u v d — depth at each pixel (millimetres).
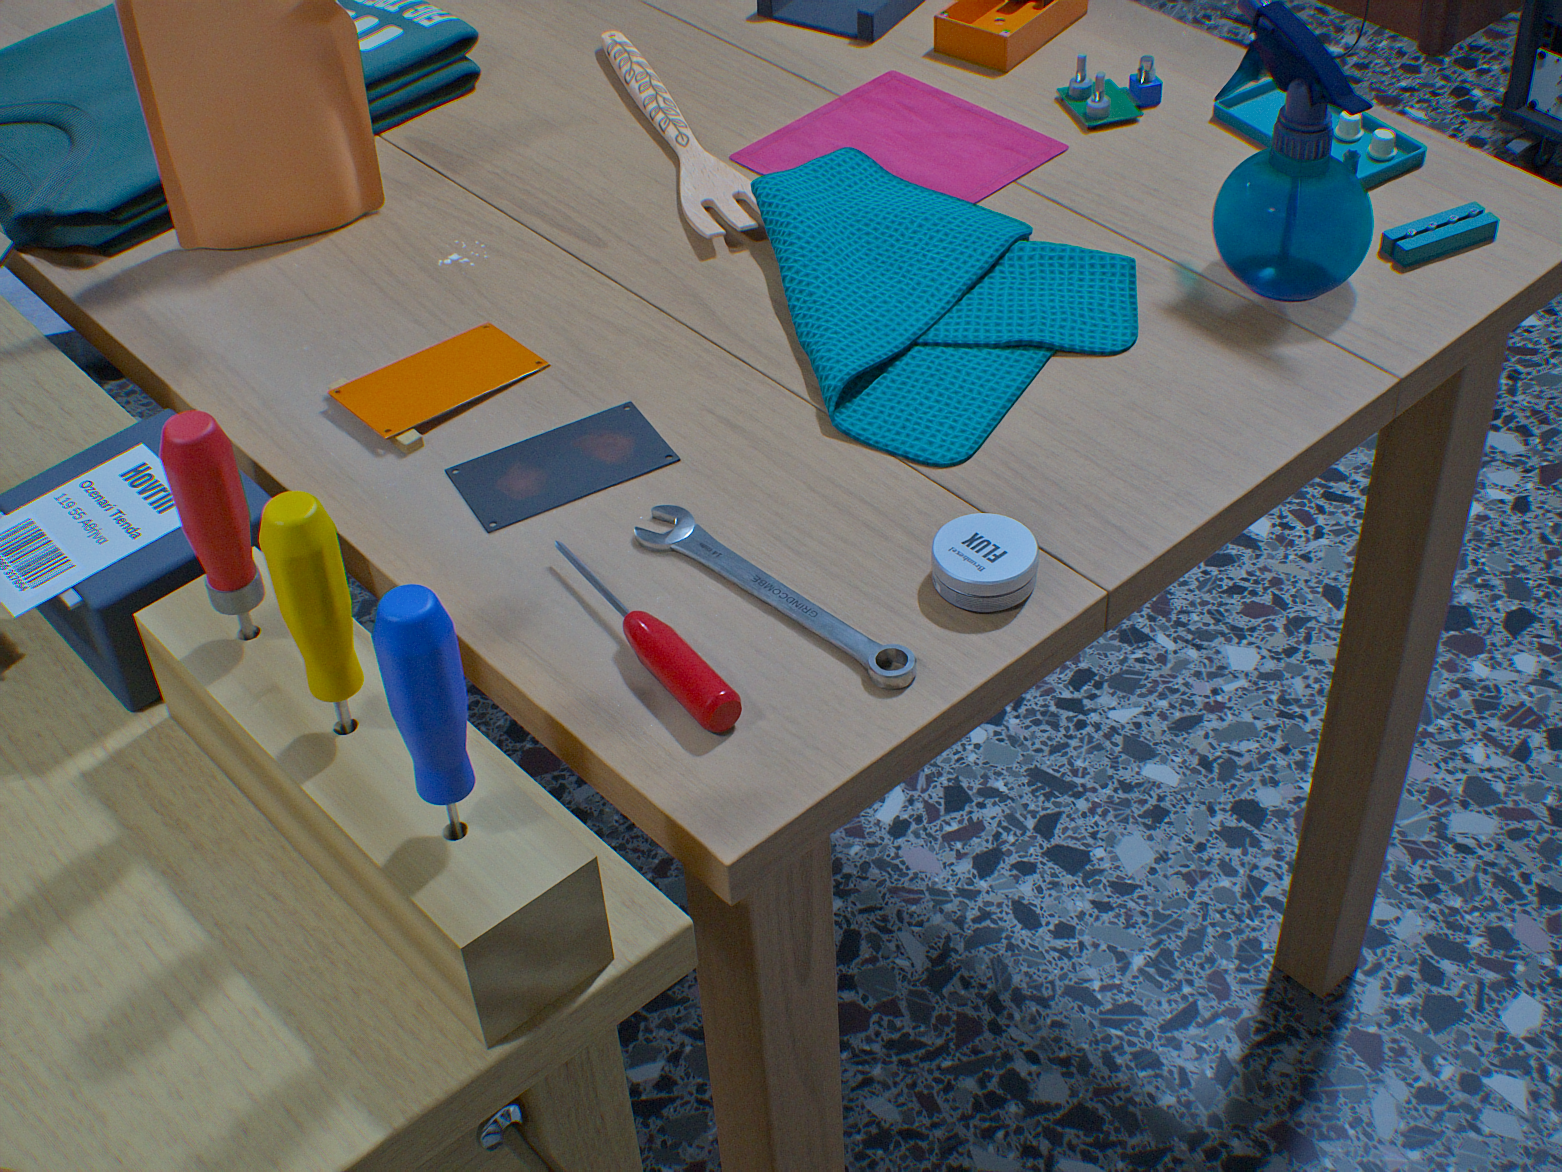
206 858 937
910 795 1959
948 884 1876
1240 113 1349
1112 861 1886
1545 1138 1636
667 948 896
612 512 1076
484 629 1014
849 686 973
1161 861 1882
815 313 1170
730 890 908
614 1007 890
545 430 1131
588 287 1233
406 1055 851
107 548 988
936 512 1063
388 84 1388
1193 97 1373
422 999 873
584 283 1237
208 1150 819
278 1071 847
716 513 1071
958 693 966
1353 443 1127
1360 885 1668
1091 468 1084
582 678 985
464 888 828
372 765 881
